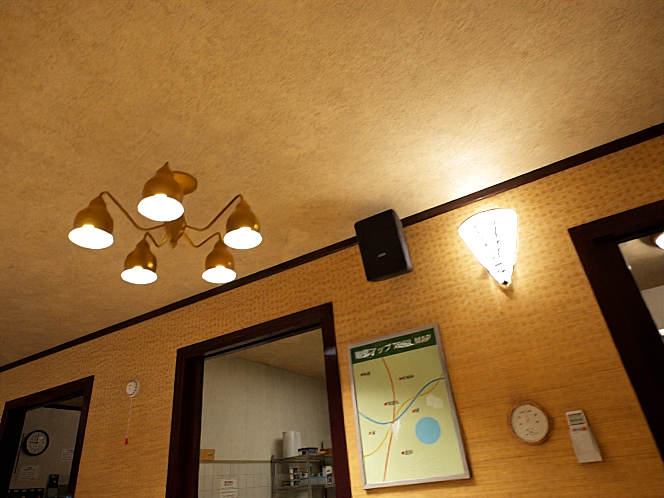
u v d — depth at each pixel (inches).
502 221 75.44
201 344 105.15
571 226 72.89
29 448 188.84
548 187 77.38
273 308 98.70
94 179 70.56
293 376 191.84
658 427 57.31
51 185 70.87
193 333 108.66
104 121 60.37
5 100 55.93
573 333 66.78
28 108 57.33
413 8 50.13
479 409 69.37
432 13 50.88
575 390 63.87
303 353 168.09
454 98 62.54
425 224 87.12
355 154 71.05
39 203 74.59
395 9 50.04
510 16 52.12
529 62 58.24
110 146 64.57
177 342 110.34
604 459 59.22
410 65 56.92
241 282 105.75
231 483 142.06
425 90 60.78
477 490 65.30
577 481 59.78
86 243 63.61
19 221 78.49
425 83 59.71
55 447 198.49
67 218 79.02
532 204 77.67
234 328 102.37
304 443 183.29
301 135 66.19
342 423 79.52
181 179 70.87
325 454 177.15
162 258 94.72
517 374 68.53
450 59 56.68
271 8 48.61
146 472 99.20
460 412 70.61
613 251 69.86
